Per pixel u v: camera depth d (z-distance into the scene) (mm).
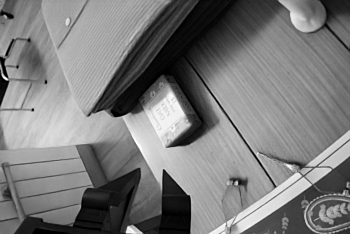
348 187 271
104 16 354
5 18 2844
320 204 297
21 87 2484
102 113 1735
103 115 1729
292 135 319
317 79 300
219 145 377
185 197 187
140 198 1549
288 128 322
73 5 404
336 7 282
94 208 185
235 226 362
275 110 331
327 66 293
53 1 447
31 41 2371
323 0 291
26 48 2434
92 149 1801
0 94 1959
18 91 2528
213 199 383
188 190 407
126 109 453
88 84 380
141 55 349
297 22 297
